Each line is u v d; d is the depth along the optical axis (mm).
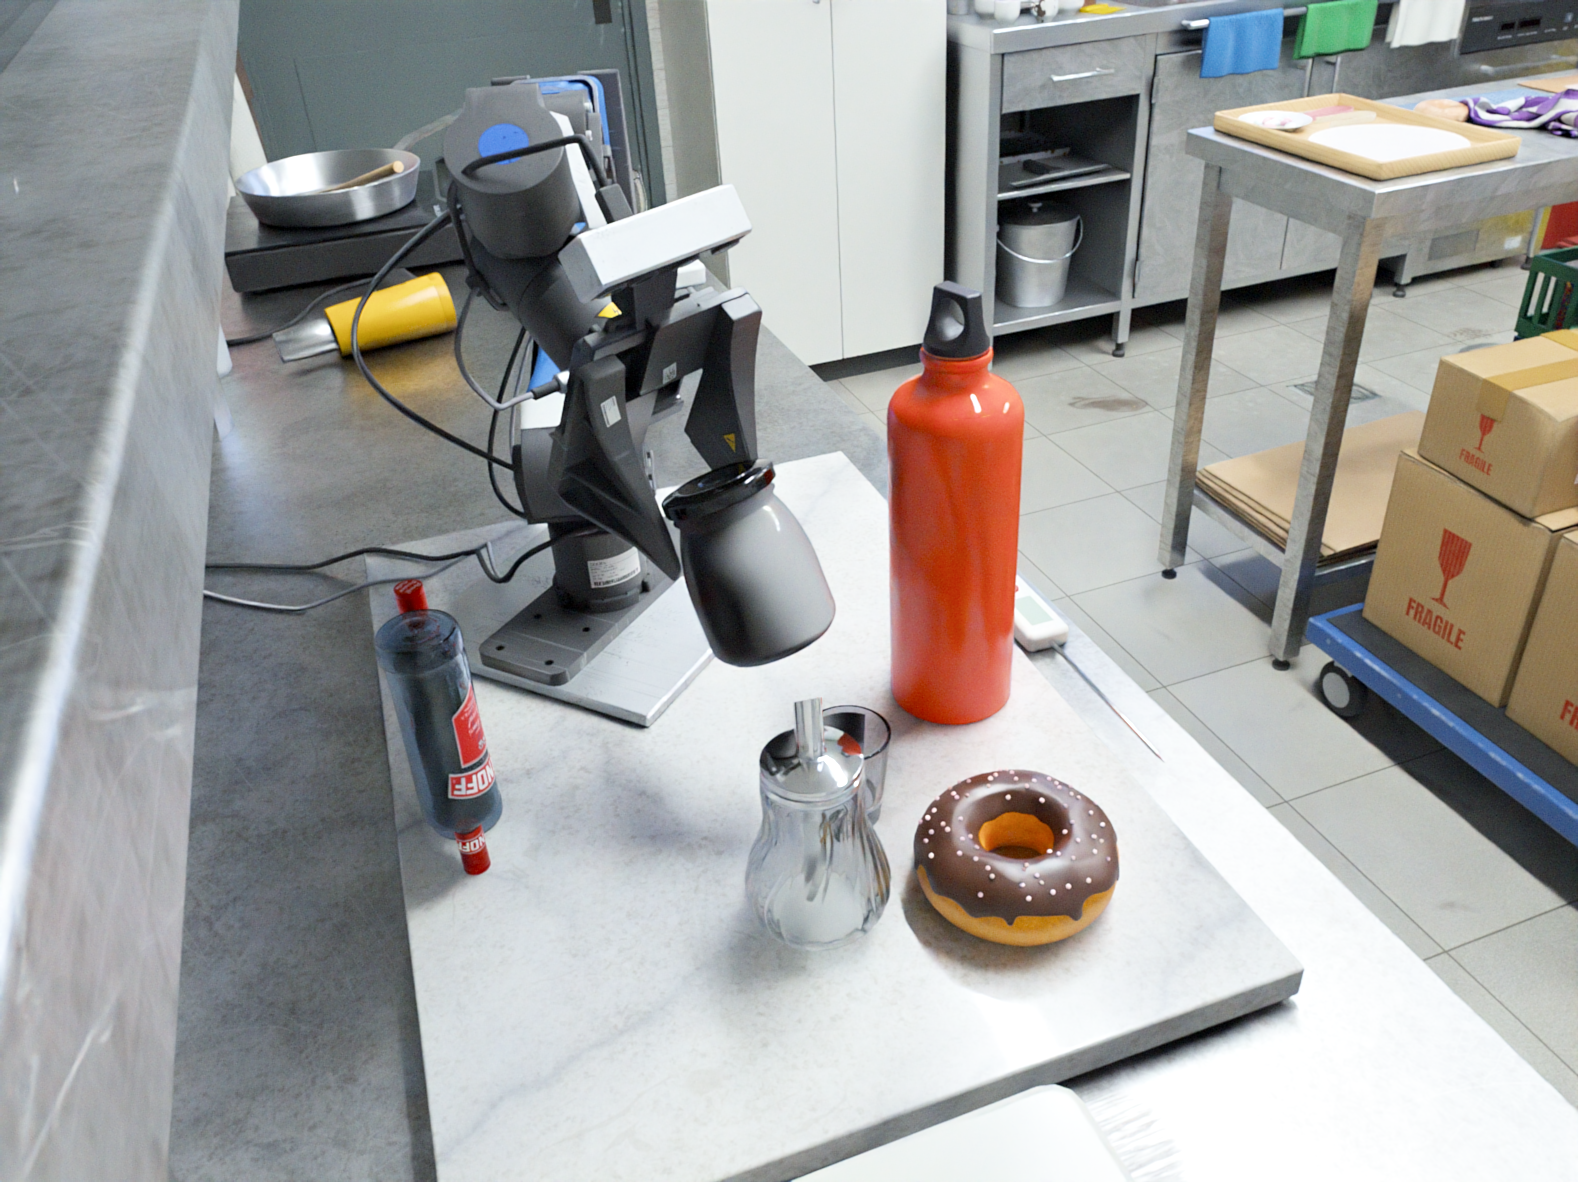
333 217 1594
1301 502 2093
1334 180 1830
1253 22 3067
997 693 746
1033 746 729
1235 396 3263
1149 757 751
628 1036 573
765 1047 564
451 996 598
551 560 922
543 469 765
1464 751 1857
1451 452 1853
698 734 755
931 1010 576
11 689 77
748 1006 584
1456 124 1951
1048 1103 409
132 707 91
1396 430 2526
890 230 3280
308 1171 551
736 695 786
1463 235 3770
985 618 709
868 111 3101
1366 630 2076
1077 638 858
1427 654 1991
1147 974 586
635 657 811
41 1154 57
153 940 82
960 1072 548
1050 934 586
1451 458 1855
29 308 139
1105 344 3608
